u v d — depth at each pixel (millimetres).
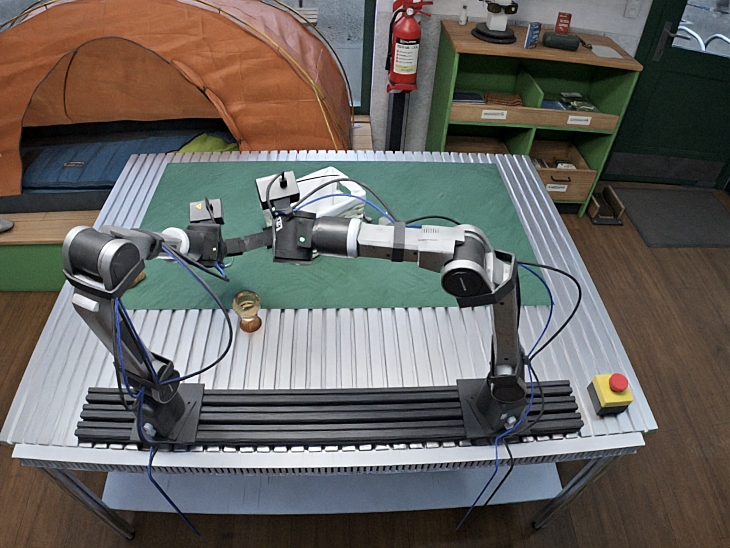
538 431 942
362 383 1020
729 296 2320
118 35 1683
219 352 1065
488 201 1482
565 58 2003
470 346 1099
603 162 2426
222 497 1339
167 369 783
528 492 1387
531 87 2265
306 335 1100
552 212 1463
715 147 2822
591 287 1246
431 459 911
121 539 1421
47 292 2131
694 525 1507
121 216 1362
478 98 2406
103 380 985
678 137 2771
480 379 996
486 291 669
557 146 2754
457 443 945
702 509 1547
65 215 2010
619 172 2948
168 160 1571
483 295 673
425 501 1363
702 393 1901
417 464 906
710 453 1704
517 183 1571
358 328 1121
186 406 915
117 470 889
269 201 741
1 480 1502
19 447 863
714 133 2745
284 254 698
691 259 2508
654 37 2297
